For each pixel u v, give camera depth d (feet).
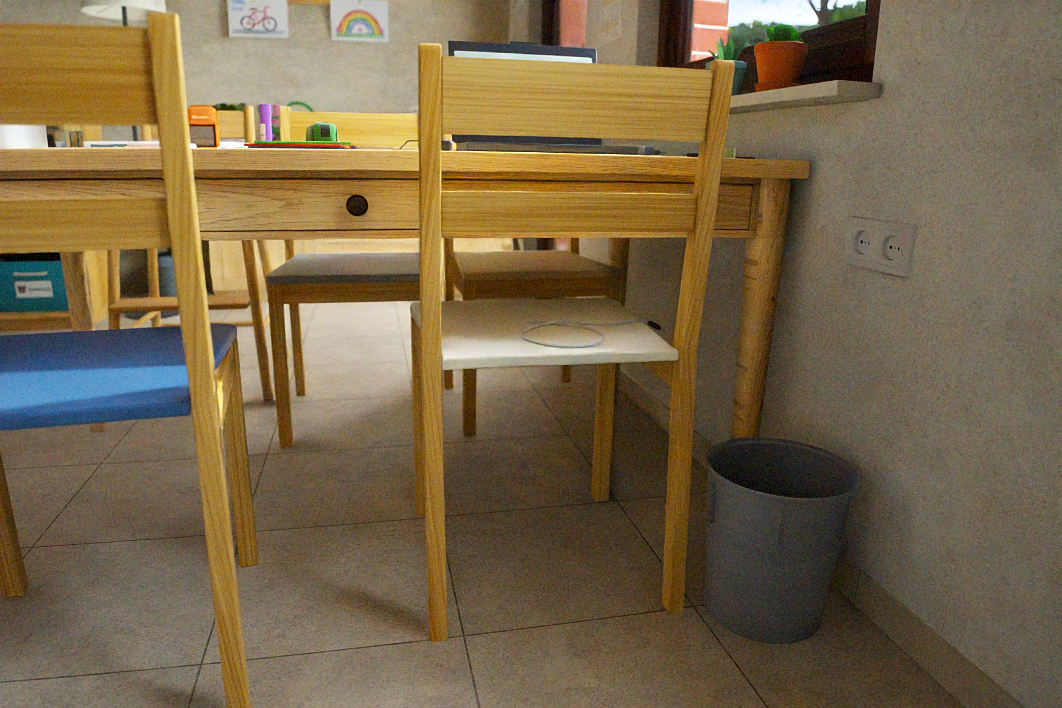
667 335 6.472
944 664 3.297
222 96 12.011
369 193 3.710
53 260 10.573
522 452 6.023
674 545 3.811
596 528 4.798
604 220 3.302
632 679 3.381
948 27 3.156
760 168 4.024
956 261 3.196
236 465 4.056
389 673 3.386
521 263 6.475
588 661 3.503
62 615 3.704
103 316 10.493
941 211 3.269
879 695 3.271
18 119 2.205
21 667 3.297
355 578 4.159
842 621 3.827
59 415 2.579
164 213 2.457
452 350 3.521
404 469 5.644
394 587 4.083
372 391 7.496
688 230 3.406
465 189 3.815
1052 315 2.725
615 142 7.601
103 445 5.934
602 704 3.217
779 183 4.160
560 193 3.211
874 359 3.775
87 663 3.355
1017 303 2.884
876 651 3.581
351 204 3.606
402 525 4.782
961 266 3.169
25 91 2.182
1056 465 2.727
